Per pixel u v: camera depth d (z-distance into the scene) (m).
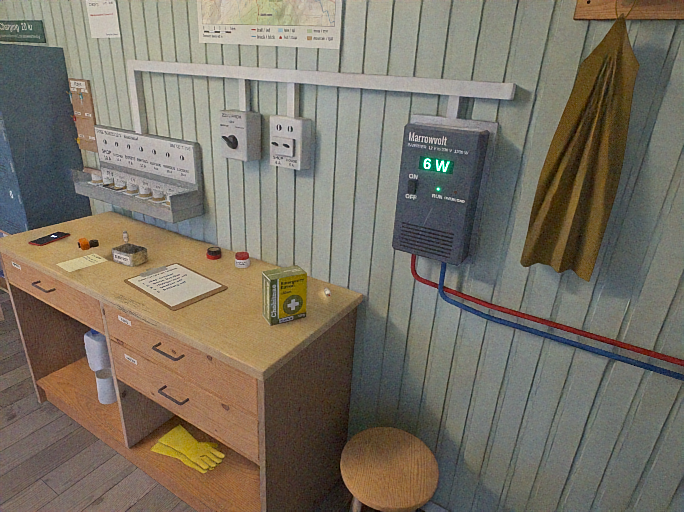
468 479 1.623
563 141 1.062
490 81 1.173
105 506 1.728
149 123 1.949
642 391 1.218
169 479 1.710
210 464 1.753
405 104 1.314
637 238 1.107
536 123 1.146
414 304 1.521
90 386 2.146
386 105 1.354
